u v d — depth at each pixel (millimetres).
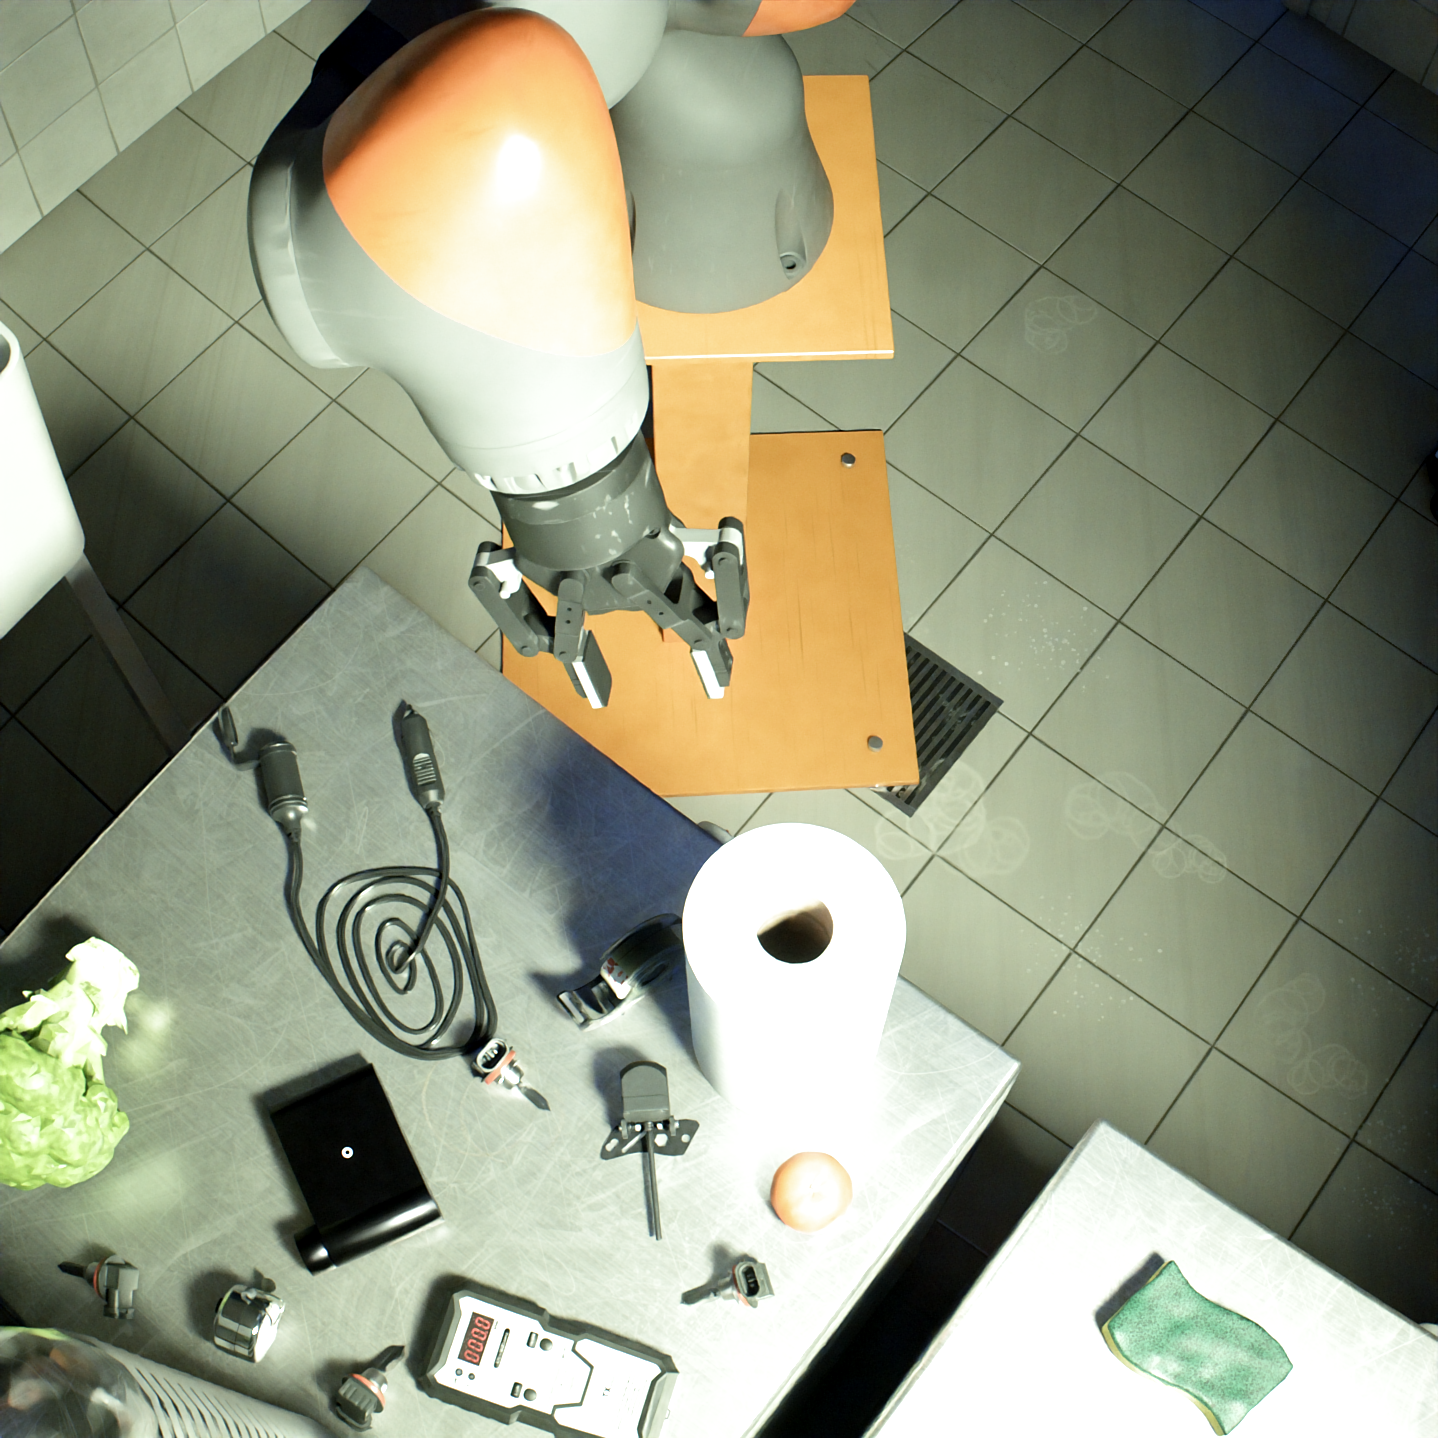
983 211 2884
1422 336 2922
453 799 1304
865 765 2397
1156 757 2493
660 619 928
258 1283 1109
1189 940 2376
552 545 864
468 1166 1180
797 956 1195
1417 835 2506
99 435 2417
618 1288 1161
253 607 2346
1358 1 3137
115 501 2376
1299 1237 2209
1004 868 2378
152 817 1248
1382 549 2717
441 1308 1129
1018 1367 1186
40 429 1609
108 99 2554
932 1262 2004
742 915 1074
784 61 1630
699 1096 1237
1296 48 3179
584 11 871
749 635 2454
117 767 2202
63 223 2569
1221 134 3050
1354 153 3084
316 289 739
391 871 1264
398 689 1336
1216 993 2348
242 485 2428
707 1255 1184
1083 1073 2265
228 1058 1179
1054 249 2872
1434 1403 1220
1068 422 2724
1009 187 2916
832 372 2692
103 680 2252
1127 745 2494
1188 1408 1191
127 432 2429
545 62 732
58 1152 1033
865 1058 1187
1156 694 2538
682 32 1535
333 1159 1134
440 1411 1095
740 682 2419
